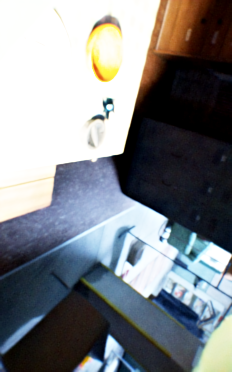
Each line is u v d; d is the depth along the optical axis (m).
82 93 0.593
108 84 0.657
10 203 0.925
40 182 1.007
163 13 1.943
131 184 2.584
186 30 1.831
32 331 1.727
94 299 2.640
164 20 1.977
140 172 2.484
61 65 0.493
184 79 2.466
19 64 0.425
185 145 2.138
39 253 1.926
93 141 0.671
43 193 1.048
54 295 2.406
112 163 2.263
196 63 2.077
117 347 6.145
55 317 1.825
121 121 0.781
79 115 0.616
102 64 0.587
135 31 0.656
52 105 0.535
